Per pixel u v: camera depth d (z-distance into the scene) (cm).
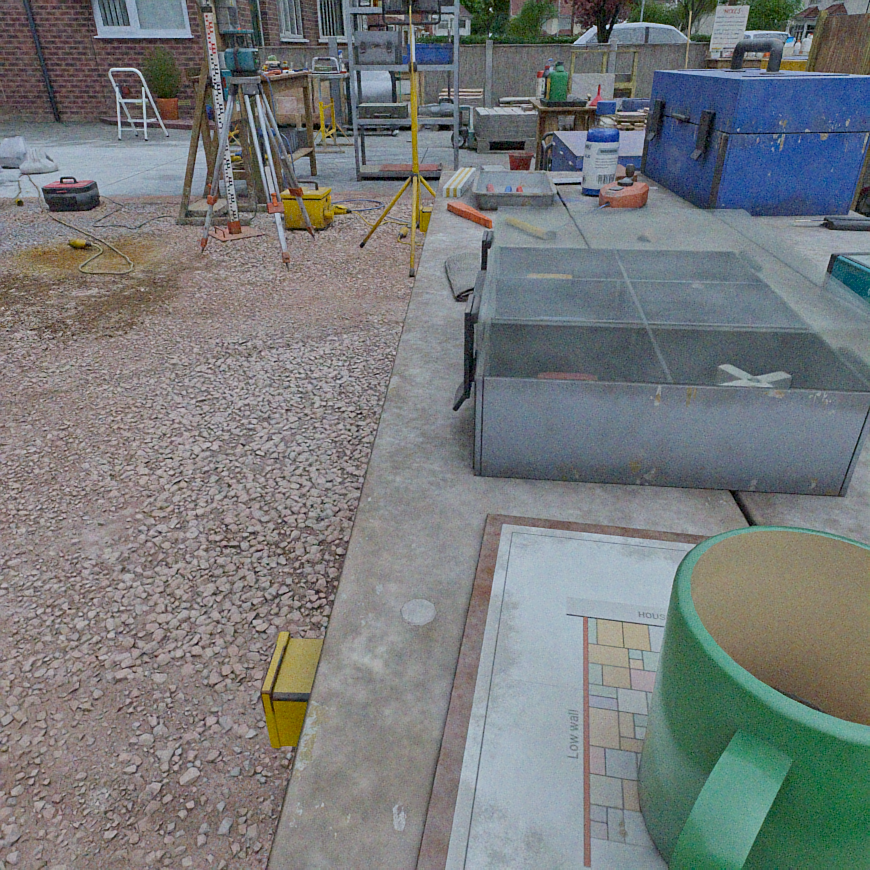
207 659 130.9
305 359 255.3
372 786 24.5
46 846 100.5
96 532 165.6
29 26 1040.7
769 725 16.2
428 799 24.0
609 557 34.8
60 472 189.3
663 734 20.3
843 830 16.7
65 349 266.0
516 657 29.1
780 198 104.4
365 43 551.1
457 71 554.6
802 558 21.9
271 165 348.0
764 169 102.3
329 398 228.1
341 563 155.3
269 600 144.5
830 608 22.3
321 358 258.0
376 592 33.2
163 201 522.3
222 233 429.3
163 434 208.0
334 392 231.7
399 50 559.5
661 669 20.5
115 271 359.6
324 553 158.4
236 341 272.2
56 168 656.2
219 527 167.3
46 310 306.4
